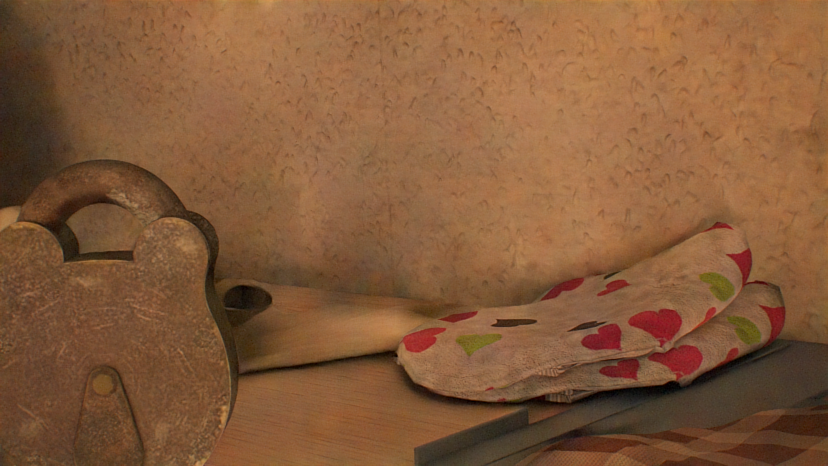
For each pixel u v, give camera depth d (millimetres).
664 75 701
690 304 579
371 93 831
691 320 578
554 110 747
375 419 557
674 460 434
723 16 676
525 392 563
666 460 431
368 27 826
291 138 879
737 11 671
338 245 864
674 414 531
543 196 759
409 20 804
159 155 965
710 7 680
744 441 469
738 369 595
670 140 704
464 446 501
